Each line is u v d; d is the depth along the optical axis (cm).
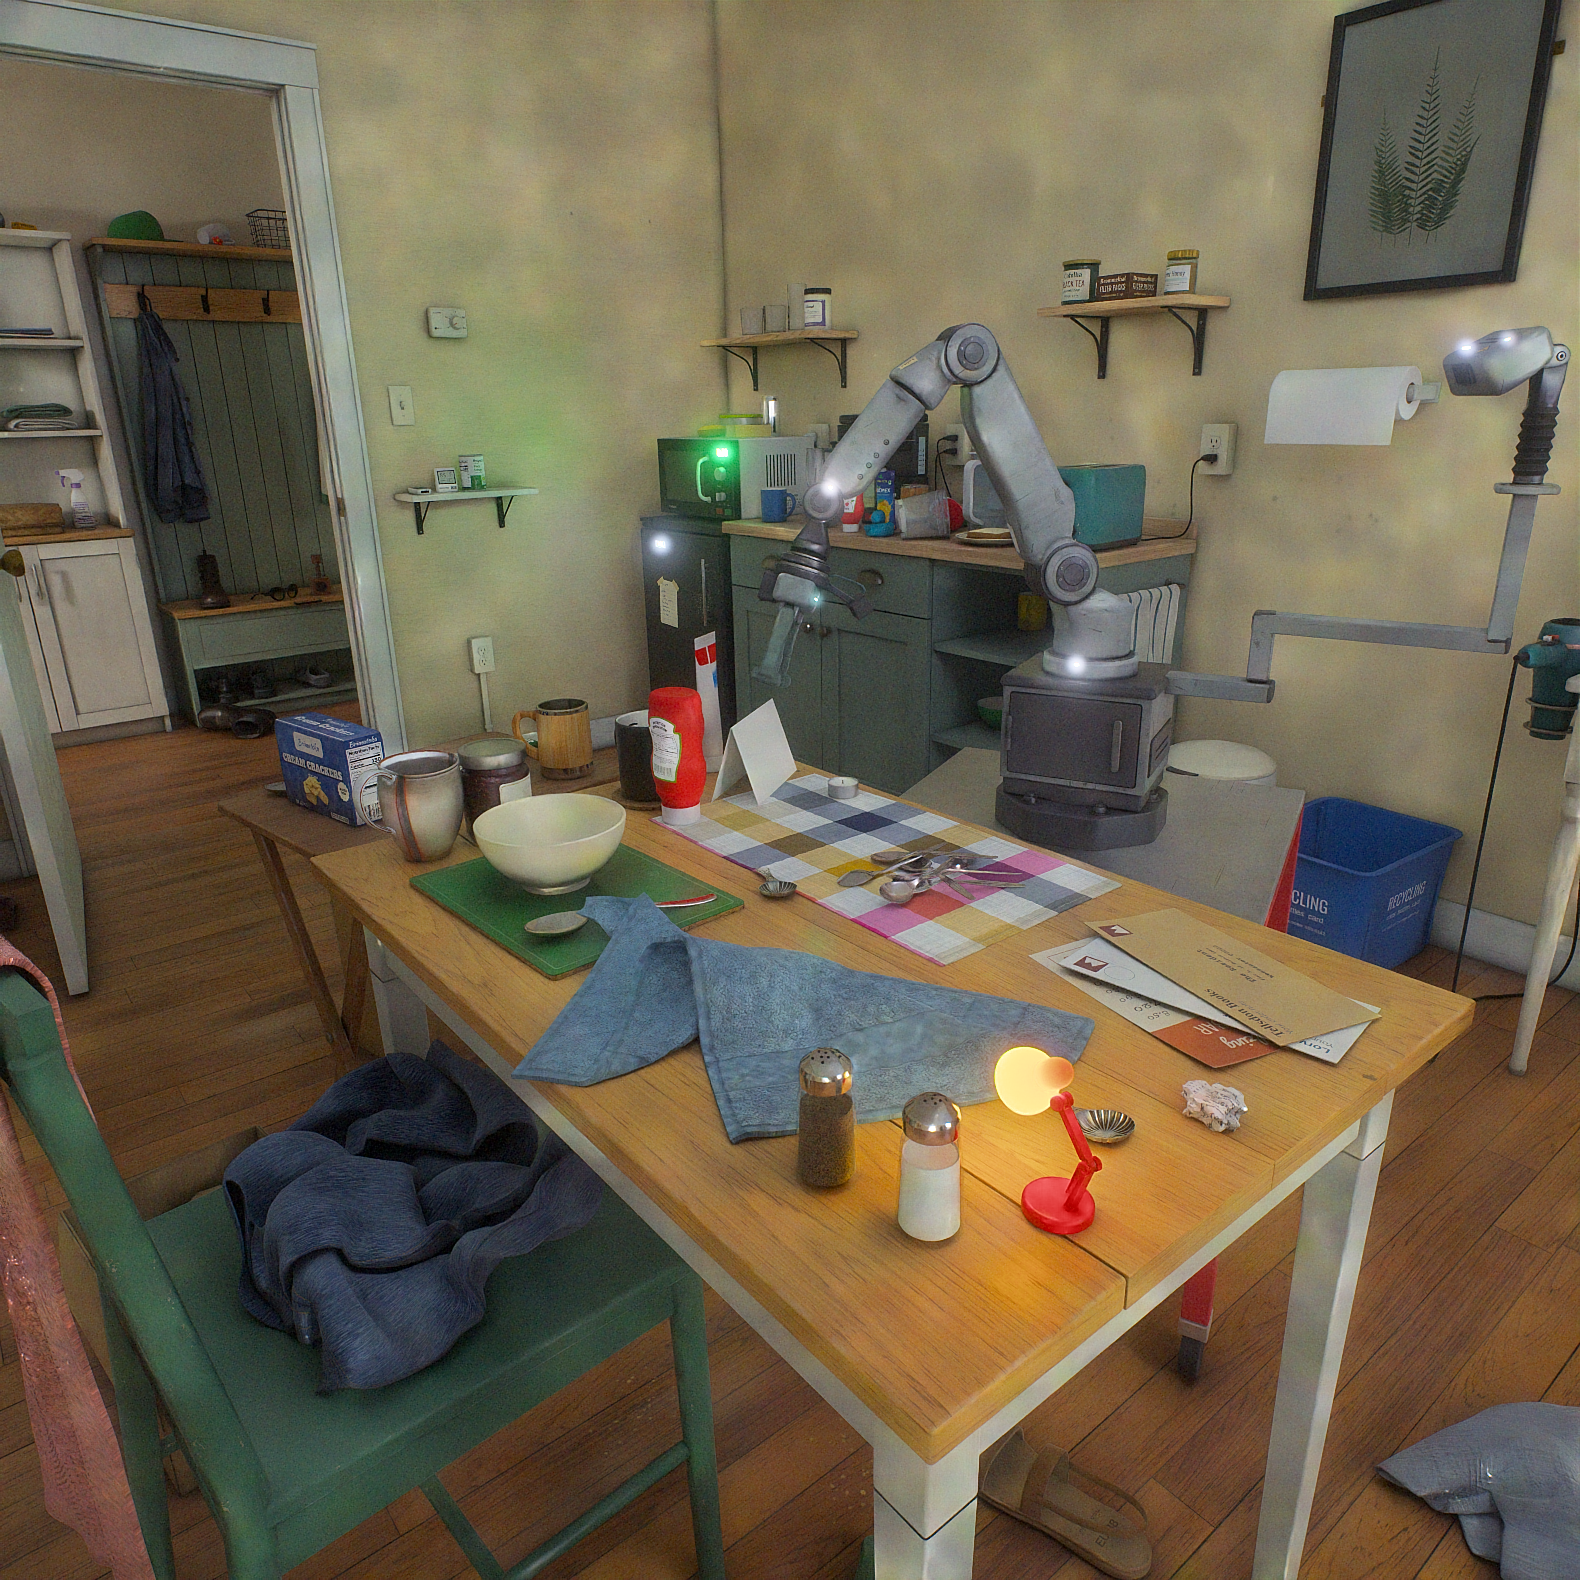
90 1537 89.3
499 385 362.5
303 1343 89.3
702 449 358.6
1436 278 226.7
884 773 314.8
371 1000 216.6
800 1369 69.8
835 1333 58.5
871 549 294.7
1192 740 273.8
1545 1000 232.7
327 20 307.9
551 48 347.3
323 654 511.3
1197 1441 135.9
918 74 318.0
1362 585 253.3
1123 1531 118.5
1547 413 117.8
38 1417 91.6
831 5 337.3
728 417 371.8
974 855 114.1
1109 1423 138.5
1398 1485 128.3
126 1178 186.5
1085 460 303.0
